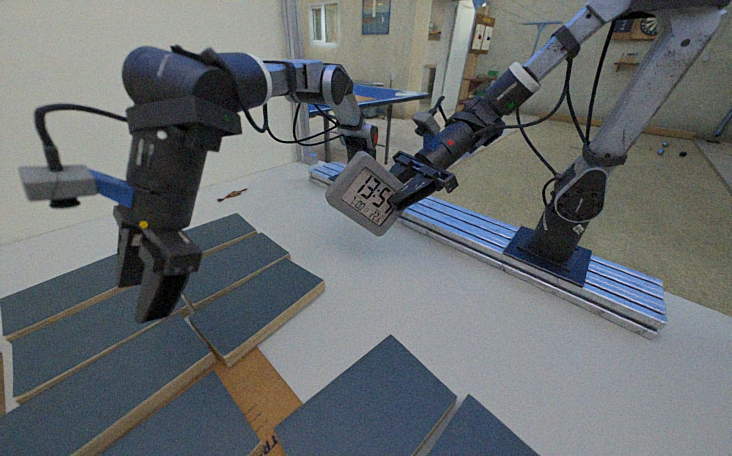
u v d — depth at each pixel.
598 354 0.384
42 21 0.489
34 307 0.401
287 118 0.935
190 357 0.337
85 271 0.468
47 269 0.498
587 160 0.398
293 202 0.746
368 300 0.457
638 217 2.203
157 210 0.240
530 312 0.445
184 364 0.329
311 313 0.431
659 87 0.333
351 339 0.394
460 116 0.454
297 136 0.976
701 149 4.031
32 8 0.477
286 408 0.312
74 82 0.544
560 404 0.327
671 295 0.490
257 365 0.354
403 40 4.684
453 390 0.337
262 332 0.376
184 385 0.326
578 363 0.372
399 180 0.477
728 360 0.382
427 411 0.297
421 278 0.506
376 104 2.262
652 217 2.210
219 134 0.253
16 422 0.279
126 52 0.584
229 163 0.841
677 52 0.314
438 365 0.364
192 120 0.211
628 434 0.303
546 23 5.251
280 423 0.283
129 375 0.319
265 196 0.772
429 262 0.545
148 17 0.589
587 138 0.447
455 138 0.445
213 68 0.221
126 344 0.357
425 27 4.705
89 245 0.561
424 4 4.463
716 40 4.149
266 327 0.379
